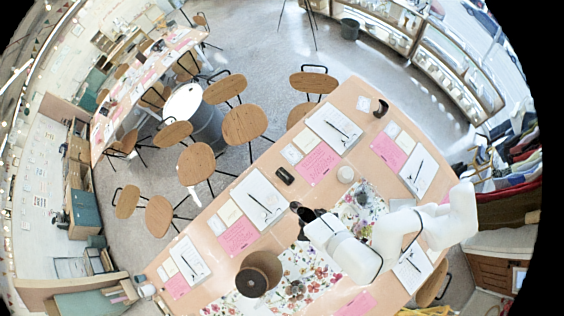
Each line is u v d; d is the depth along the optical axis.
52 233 1.450
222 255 1.008
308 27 2.204
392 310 0.643
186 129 1.334
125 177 2.497
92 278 1.409
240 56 2.372
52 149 2.215
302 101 1.920
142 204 2.245
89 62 3.502
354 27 1.827
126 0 2.659
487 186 0.865
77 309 0.940
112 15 2.775
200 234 1.075
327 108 1.028
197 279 1.007
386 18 1.288
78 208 2.056
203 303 0.964
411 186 0.787
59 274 1.152
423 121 1.455
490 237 0.510
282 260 0.912
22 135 1.873
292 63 2.086
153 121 2.567
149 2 3.263
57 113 2.493
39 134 1.797
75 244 1.875
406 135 0.852
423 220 0.242
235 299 0.921
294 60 2.091
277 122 1.942
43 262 0.942
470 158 1.123
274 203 0.989
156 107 1.841
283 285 0.876
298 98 1.942
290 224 0.948
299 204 0.649
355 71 1.825
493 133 0.732
